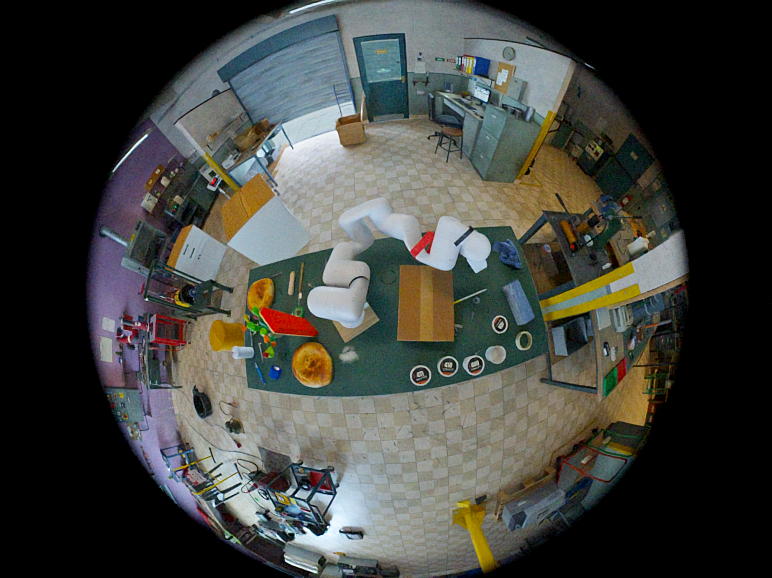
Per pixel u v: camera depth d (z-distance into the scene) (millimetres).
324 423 1298
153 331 988
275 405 1369
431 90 2048
